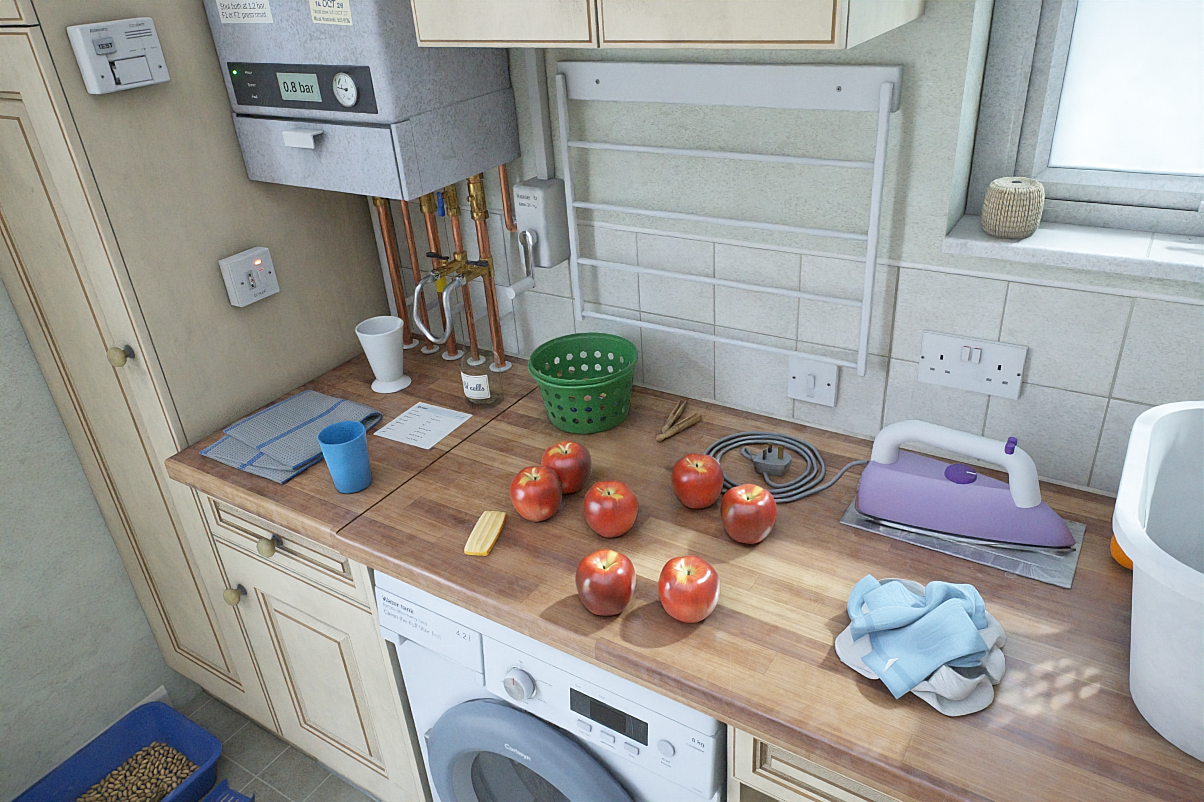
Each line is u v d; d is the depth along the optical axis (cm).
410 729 154.7
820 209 131.8
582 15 103.7
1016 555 116.0
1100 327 117.6
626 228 152.4
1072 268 116.3
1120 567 113.3
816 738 93.5
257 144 150.9
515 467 144.4
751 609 111.1
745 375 152.8
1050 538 115.3
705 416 154.7
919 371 133.6
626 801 121.7
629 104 141.7
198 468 151.2
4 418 173.2
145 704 211.9
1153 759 88.4
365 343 166.3
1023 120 122.3
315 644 162.2
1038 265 118.4
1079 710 94.2
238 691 195.5
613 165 148.5
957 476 118.5
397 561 125.1
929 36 113.4
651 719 111.6
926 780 88.0
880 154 119.7
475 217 161.1
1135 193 118.9
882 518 123.5
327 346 180.8
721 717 100.4
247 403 167.1
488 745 130.2
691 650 105.7
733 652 104.9
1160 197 117.5
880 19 98.0
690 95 132.7
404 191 136.5
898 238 127.2
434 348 187.1
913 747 91.5
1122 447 123.1
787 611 110.4
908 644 98.8
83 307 152.9
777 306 143.2
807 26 90.2
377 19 124.7
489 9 110.4
